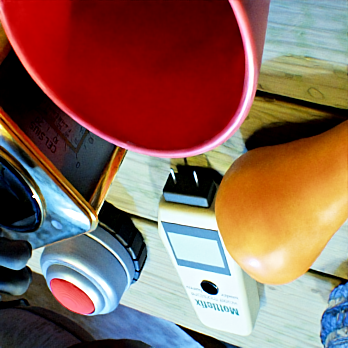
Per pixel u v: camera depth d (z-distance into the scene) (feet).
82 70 0.875
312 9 0.980
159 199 1.508
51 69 0.848
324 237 1.092
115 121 0.868
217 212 1.160
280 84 1.111
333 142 1.047
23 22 0.810
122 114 0.872
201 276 1.486
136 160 1.440
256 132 1.219
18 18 0.802
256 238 1.091
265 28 0.718
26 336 0.605
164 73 0.899
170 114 0.859
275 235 1.080
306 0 0.973
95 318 5.298
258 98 1.163
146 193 1.513
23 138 0.872
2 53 0.879
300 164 1.071
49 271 1.600
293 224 1.071
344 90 1.061
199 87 0.858
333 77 1.052
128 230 1.611
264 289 1.587
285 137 1.196
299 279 1.494
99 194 0.957
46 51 0.843
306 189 1.058
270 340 1.755
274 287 1.562
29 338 0.604
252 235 1.093
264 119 1.186
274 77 1.106
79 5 0.884
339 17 0.969
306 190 1.058
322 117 1.125
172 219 1.372
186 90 0.870
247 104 0.717
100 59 0.892
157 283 1.796
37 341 0.601
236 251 1.121
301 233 1.076
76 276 1.560
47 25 0.843
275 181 1.085
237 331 1.599
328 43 1.010
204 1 0.952
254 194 1.095
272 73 1.101
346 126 1.045
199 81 0.865
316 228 1.074
